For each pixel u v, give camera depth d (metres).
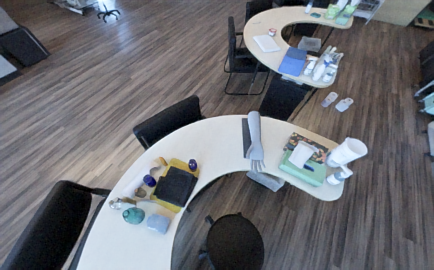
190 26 3.605
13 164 1.828
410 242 1.406
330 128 2.069
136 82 2.583
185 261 1.345
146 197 0.925
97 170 1.783
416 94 2.318
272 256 1.359
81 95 2.429
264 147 1.097
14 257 0.695
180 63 2.853
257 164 1.030
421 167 1.777
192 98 1.215
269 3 2.412
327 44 3.160
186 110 1.231
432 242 1.404
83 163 1.829
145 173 0.966
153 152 1.082
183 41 3.258
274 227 1.474
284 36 2.444
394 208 1.554
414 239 1.417
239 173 1.753
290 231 1.456
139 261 0.767
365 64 2.801
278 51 1.731
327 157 1.012
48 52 2.920
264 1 2.339
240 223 1.045
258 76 2.644
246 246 0.976
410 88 2.464
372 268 1.312
